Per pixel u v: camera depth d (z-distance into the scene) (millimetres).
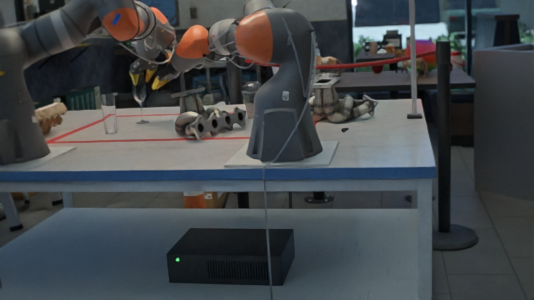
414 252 2565
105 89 6342
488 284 2756
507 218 3562
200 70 6701
